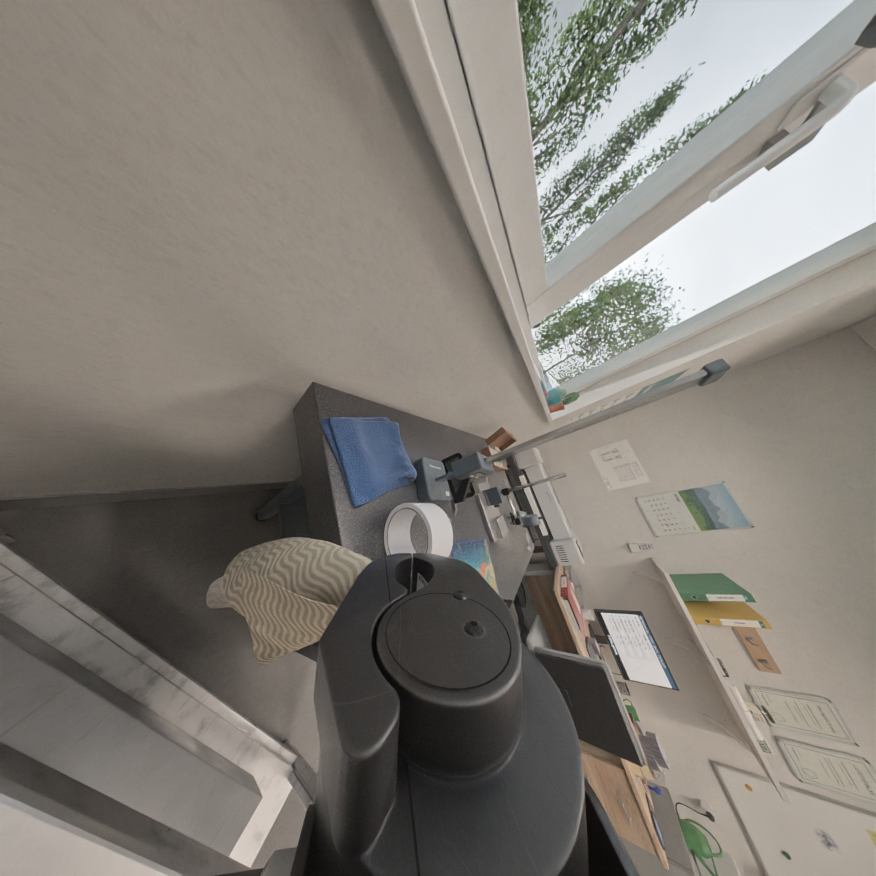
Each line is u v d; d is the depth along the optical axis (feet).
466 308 1.094
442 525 0.962
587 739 3.659
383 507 1.157
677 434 5.201
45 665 1.176
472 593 0.255
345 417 1.138
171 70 0.398
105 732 1.232
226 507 2.577
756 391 4.504
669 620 5.245
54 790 0.427
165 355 0.882
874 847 3.681
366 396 1.577
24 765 0.428
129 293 0.671
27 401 0.897
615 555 5.896
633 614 5.211
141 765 1.276
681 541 5.138
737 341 2.864
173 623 1.983
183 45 0.382
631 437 5.721
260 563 0.848
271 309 0.833
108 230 0.547
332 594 0.616
